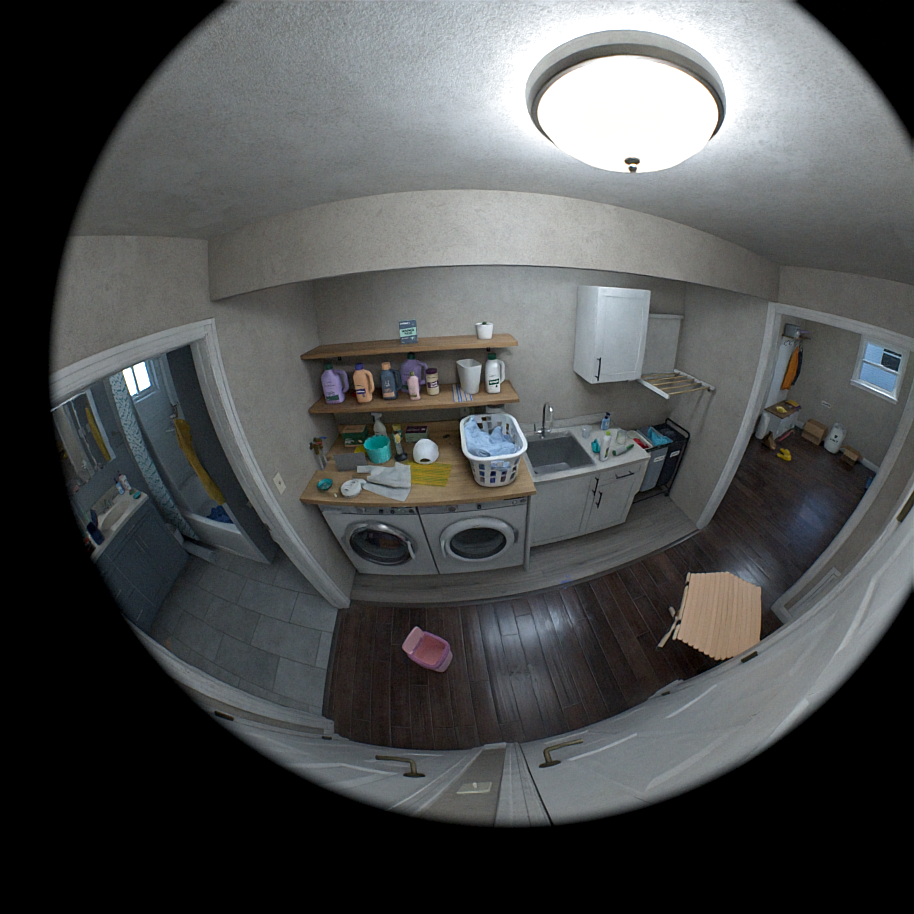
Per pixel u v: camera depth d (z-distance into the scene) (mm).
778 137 188
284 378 1189
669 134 224
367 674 746
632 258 918
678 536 1843
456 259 804
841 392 2206
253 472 797
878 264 328
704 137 224
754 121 187
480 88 261
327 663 717
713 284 1037
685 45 110
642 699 594
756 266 1076
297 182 444
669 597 1288
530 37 155
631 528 2051
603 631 1149
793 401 3075
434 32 137
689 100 167
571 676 858
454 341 1656
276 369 1114
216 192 297
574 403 2215
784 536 1369
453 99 284
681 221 877
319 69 141
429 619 1259
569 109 240
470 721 567
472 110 321
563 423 2234
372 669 792
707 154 347
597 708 609
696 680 424
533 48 175
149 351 309
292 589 1163
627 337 1779
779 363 2924
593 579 1593
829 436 2252
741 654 376
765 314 1322
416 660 800
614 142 267
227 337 728
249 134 194
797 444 2655
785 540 1322
